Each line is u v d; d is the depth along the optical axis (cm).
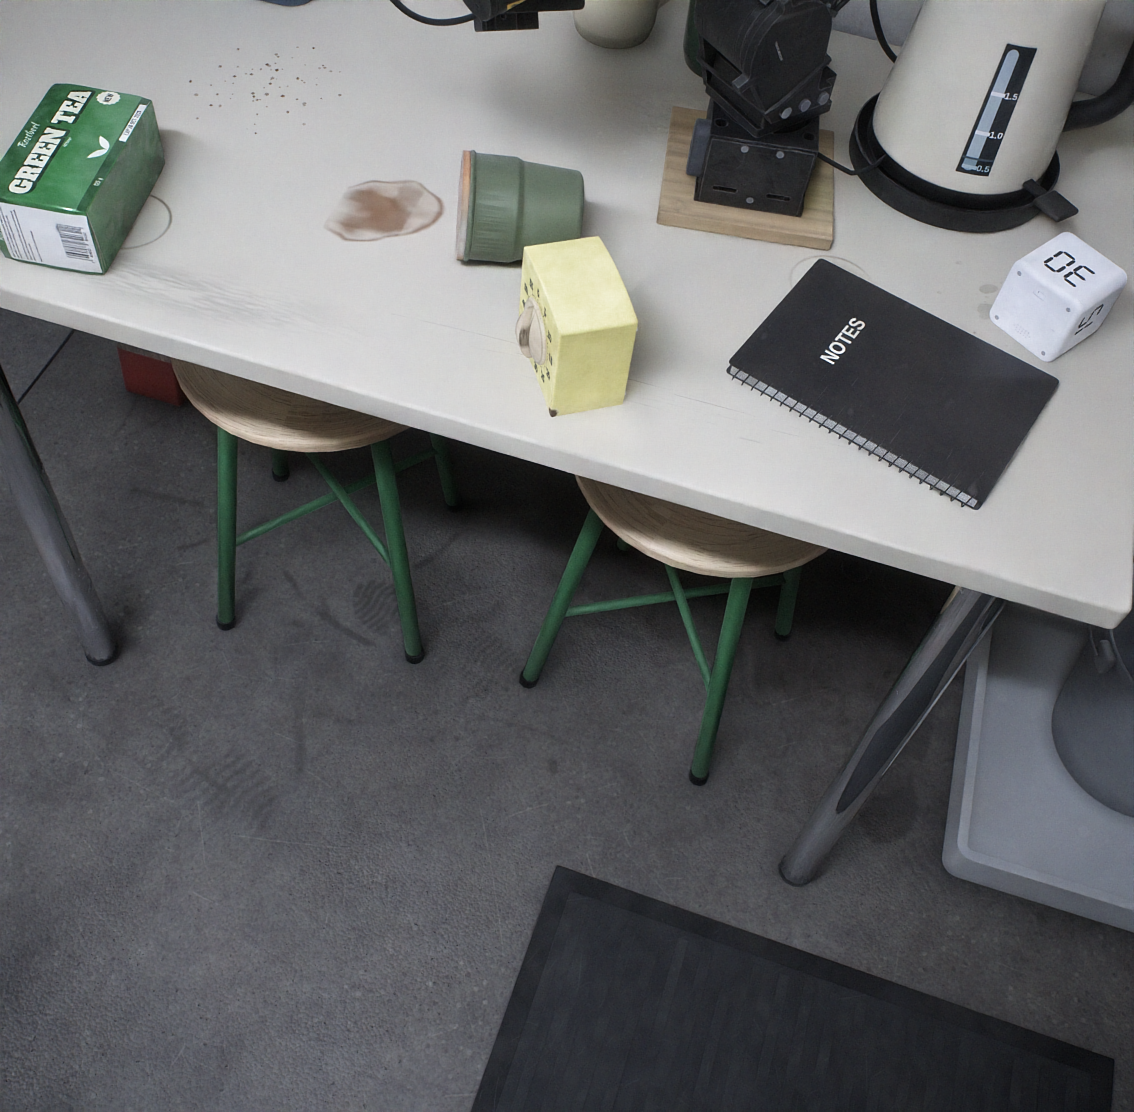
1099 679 142.8
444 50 113.8
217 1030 133.2
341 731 154.3
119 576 164.2
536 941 141.3
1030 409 92.9
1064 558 86.6
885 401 92.0
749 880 148.1
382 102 108.6
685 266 100.1
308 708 155.7
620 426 89.8
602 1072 133.8
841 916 146.6
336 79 109.9
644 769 155.1
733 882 147.8
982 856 145.9
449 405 89.5
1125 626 156.7
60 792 146.6
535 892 144.9
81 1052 130.7
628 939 142.2
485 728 156.4
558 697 159.8
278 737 153.1
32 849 142.5
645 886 146.5
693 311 97.3
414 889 143.8
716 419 91.1
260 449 178.3
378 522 172.9
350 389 89.7
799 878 146.0
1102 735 145.2
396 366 91.2
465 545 172.0
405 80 110.7
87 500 170.6
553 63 114.1
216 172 101.5
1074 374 97.1
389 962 138.9
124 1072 130.0
